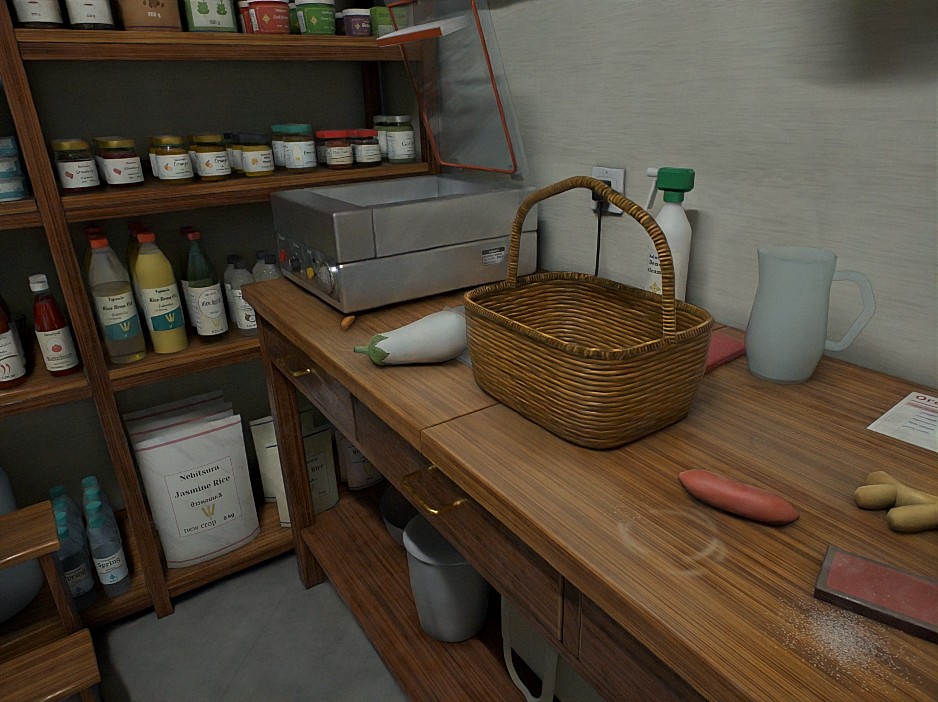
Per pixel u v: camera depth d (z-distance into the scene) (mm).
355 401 1018
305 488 1616
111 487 1841
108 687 1450
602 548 565
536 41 1322
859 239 880
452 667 1235
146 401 1823
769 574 529
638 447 723
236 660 1509
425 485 853
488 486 664
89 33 1195
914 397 815
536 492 648
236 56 1345
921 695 420
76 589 1515
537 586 665
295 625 1604
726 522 594
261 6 1366
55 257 1270
